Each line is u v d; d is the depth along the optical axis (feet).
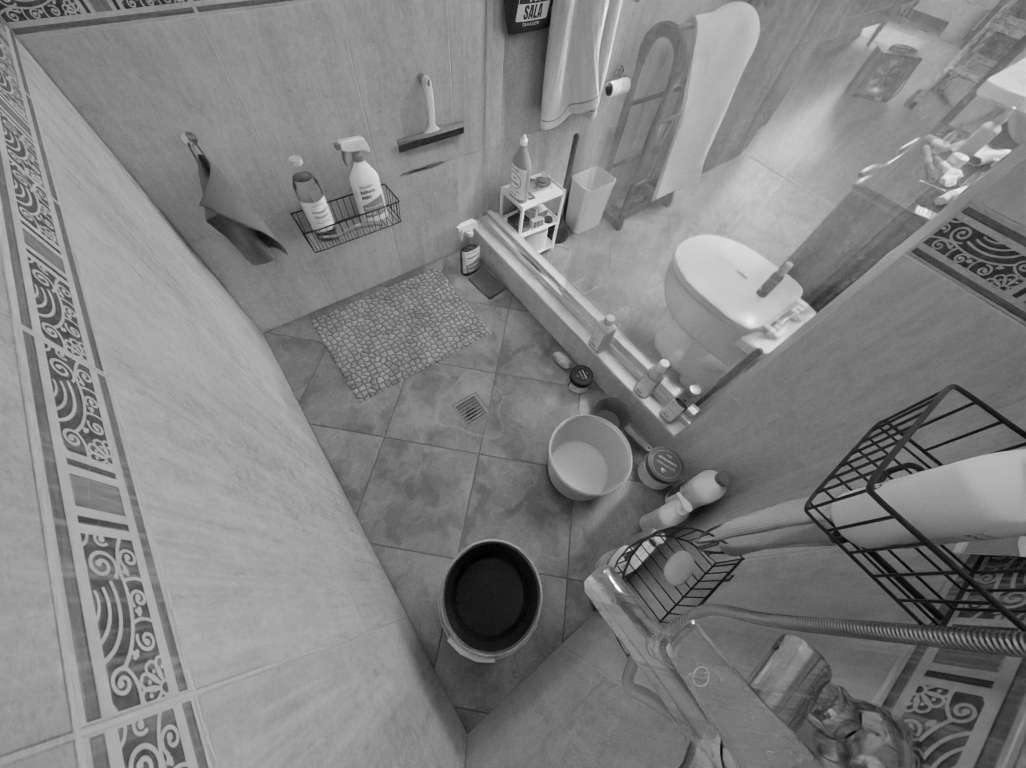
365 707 1.562
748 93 6.516
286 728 1.039
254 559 1.391
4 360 0.848
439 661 3.178
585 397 4.585
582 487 4.006
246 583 1.253
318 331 4.737
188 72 2.690
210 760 0.770
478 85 4.006
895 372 2.076
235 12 2.614
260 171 3.398
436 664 3.167
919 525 0.849
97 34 2.343
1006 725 0.701
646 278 6.065
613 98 5.281
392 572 3.487
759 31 4.950
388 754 1.519
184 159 3.026
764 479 3.221
